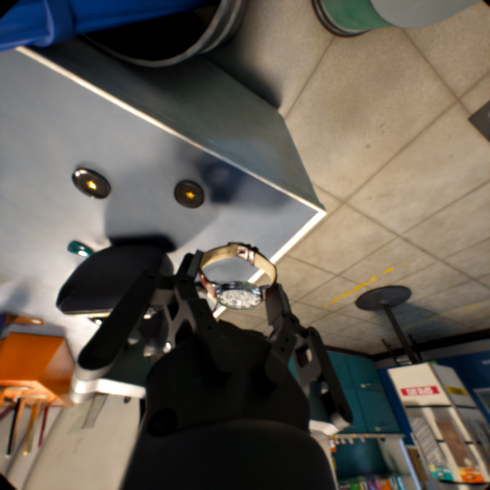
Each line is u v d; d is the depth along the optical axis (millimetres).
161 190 226
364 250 1164
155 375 78
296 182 263
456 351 2214
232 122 283
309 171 796
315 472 57
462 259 1231
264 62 553
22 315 478
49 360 558
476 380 2040
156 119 176
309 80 582
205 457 52
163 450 56
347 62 555
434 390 1092
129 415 1530
